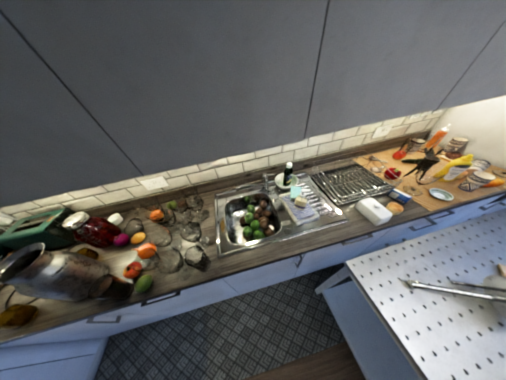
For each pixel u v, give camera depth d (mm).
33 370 754
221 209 942
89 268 637
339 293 1055
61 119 321
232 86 353
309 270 1153
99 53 269
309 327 1094
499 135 896
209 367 1007
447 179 868
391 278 630
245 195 1015
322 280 1304
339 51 355
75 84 289
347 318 955
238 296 1287
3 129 310
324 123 486
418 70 436
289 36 315
